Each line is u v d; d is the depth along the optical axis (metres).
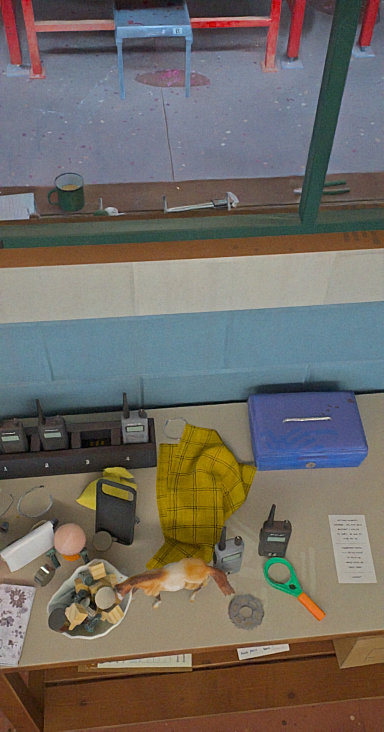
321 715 2.129
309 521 1.525
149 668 2.000
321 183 1.318
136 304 1.443
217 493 1.533
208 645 1.360
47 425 1.491
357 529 1.517
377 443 1.653
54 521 1.489
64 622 1.300
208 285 1.418
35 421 1.661
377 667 2.025
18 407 1.668
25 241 1.351
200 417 1.682
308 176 1.317
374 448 1.644
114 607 1.328
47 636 1.362
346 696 1.975
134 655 1.349
